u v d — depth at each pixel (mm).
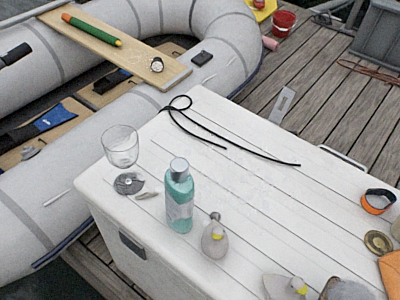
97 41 1549
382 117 1864
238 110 1010
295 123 1796
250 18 1824
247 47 1691
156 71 1425
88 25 1558
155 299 1121
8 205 1015
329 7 2890
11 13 3150
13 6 3229
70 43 1692
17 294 1599
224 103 1027
